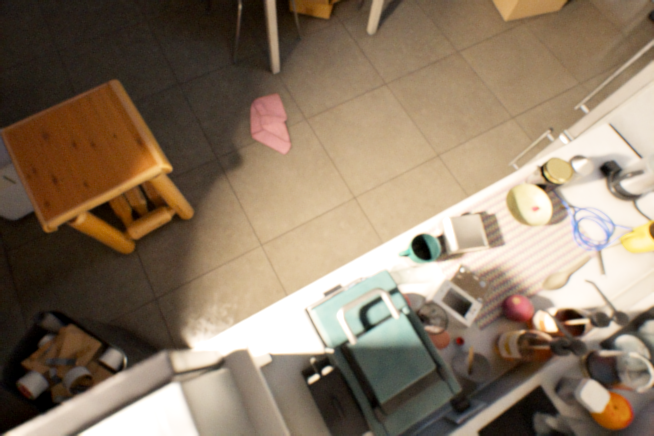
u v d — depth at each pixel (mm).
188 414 347
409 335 699
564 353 770
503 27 2590
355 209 2062
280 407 921
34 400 1263
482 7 2648
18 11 2450
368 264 1058
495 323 1016
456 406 856
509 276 1062
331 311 740
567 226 1124
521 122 2316
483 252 1084
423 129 2266
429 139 2243
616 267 1087
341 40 2484
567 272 1061
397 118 2286
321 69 2392
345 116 2274
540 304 1039
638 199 1169
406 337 697
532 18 2632
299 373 950
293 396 931
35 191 1375
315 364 773
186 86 2300
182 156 2130
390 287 762
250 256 1943
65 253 1907
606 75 2479
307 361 961
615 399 780
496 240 1098
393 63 2435
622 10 2700
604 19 2660
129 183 1408
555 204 1148
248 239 1975
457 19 2597
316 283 1032
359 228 2024
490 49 2514
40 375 1252
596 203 1158
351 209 2061
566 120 2336
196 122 2213
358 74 2391
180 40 2424
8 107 2193
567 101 2389
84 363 1302
